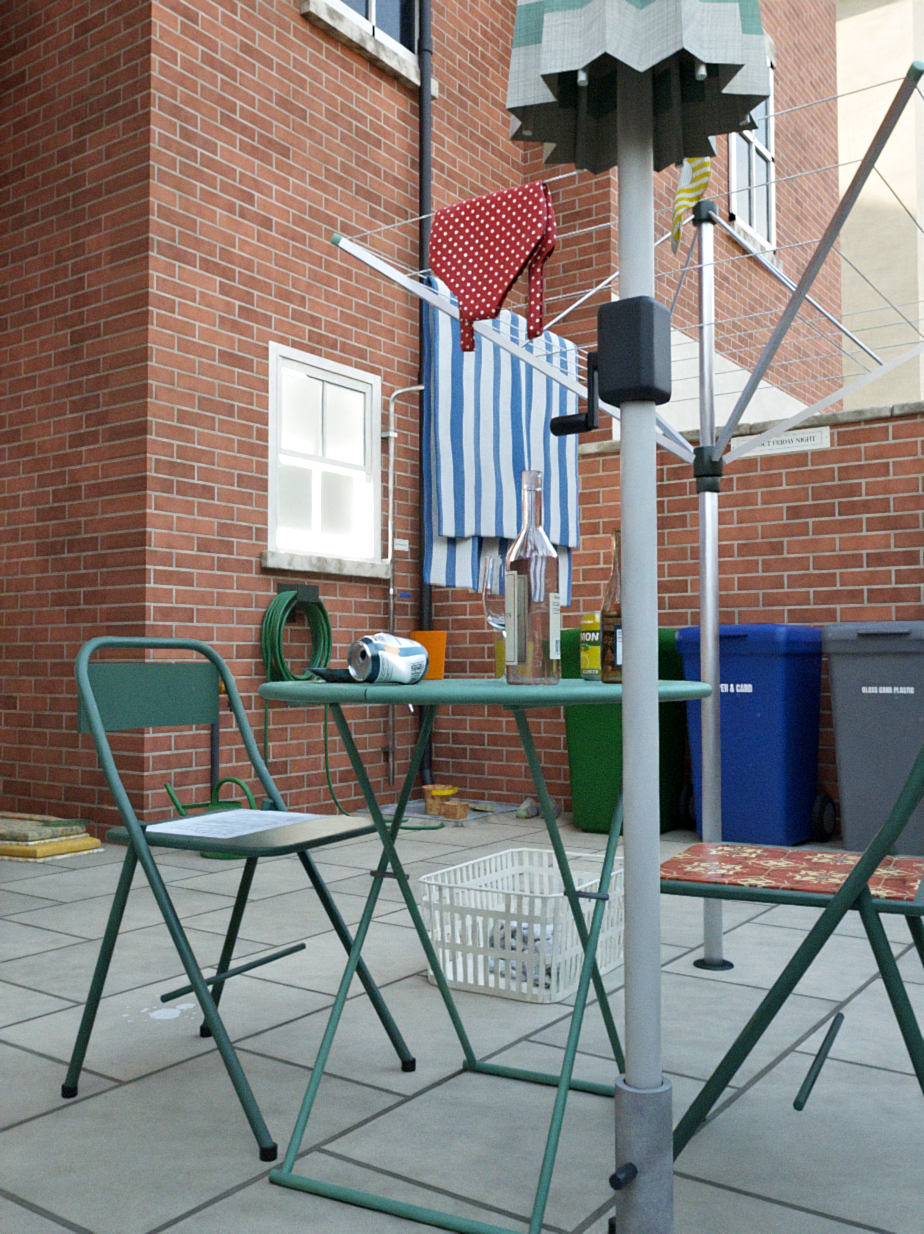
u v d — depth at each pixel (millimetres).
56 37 4923
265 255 5044
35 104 4999
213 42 4817
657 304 1178
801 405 9307
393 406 5687
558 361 3423
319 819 2030
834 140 10287
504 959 2672
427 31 5932
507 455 3162
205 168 4762
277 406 5080
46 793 4786
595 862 4101
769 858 1604
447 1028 2251
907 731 4009
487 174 6567
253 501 4945
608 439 6502
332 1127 1773
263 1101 1878
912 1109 1837
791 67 9326
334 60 5468
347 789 5411
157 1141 1721
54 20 4936
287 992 2497
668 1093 1151
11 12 5135
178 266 4627
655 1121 1140
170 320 4585
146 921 3182
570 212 6700
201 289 4727
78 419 4739
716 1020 2296
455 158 6300
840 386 10236
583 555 5437
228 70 4886
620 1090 1156
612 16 1089
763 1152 1679
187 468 4639
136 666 2056
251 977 2616
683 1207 1510
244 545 4893
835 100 10348
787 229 9131
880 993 2479
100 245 4690
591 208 6617
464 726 5815
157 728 4478
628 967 1166
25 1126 1777
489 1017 2320
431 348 2927
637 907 1161
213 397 4767
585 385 6603
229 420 4839
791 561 4839
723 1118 1804
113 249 4638
